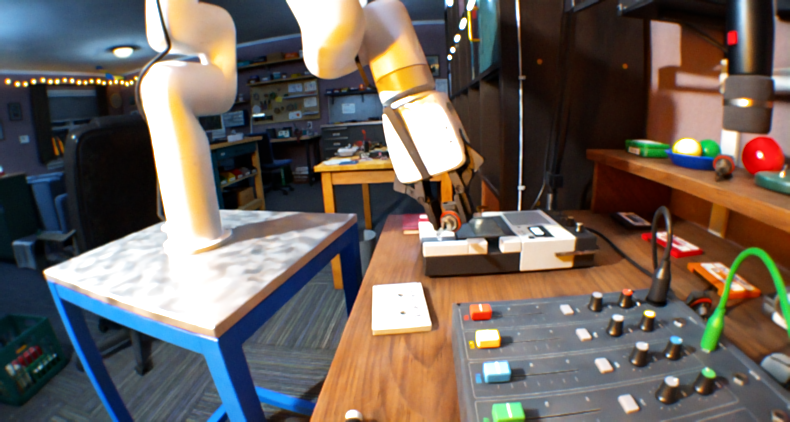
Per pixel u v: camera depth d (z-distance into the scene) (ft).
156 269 1.477
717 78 1.685
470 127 4.942
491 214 1.933
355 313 1.330
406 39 1.323
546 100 2.532
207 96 1.665
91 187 3.187
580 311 0.953
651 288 0.929
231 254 1.651
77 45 10.766
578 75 2.447
